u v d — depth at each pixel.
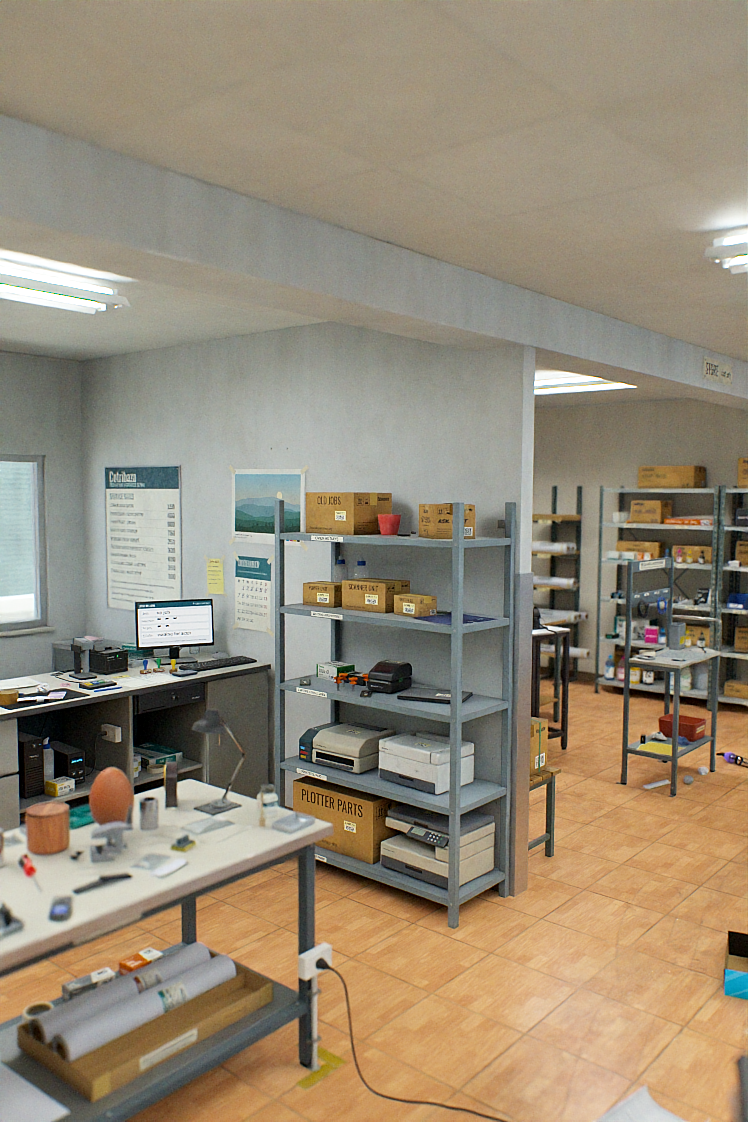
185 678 4.765
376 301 3.275
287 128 2.284
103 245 2.474
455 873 3.934
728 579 8.303
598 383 6.556
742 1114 1.544
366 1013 3.305
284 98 2.111
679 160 2.487
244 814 3.036
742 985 3.408
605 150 2.418
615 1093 2.870
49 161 2.301
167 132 2.314
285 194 2.783
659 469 8.210
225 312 4.602
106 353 5.972
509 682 4.181
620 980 3.541
